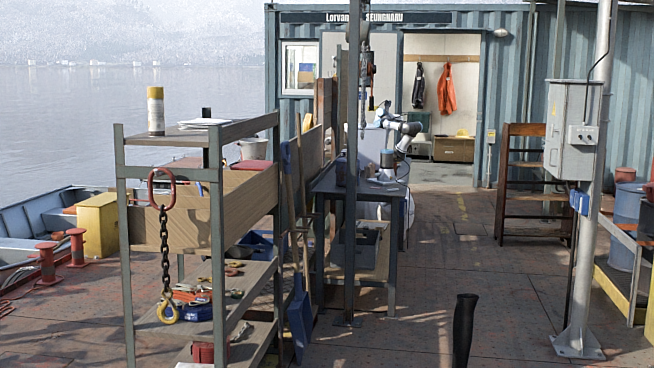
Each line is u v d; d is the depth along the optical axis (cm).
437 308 401.7
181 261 347.5
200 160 1083.9
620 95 763.4
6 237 693.8
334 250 399.8
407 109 1042.6
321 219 380.3
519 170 789.6
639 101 762.5
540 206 706.6
